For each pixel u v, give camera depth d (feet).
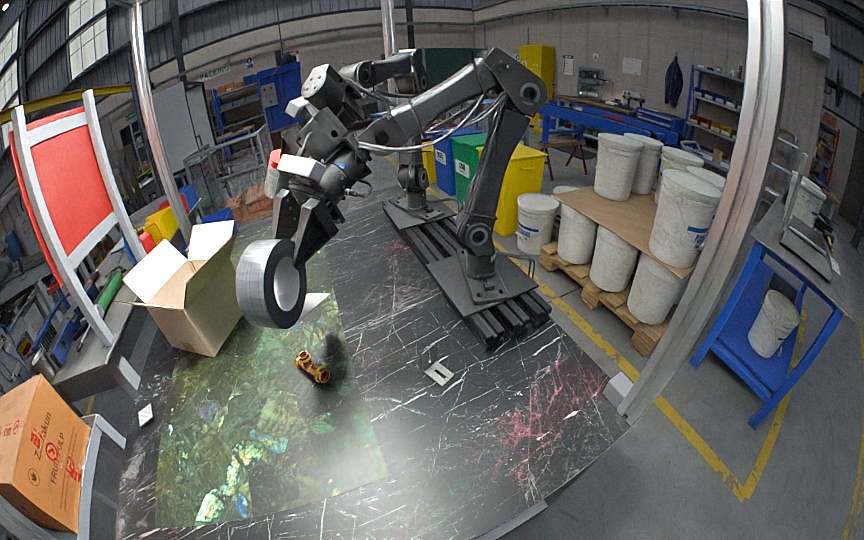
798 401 2.698
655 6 9.071
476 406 1.514
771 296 3.020
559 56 17.075
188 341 1.739
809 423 2.231
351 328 2.019
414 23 21.313
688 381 3.910
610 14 12.001
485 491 1.152
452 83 1.339
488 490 1.154
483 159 1.566
